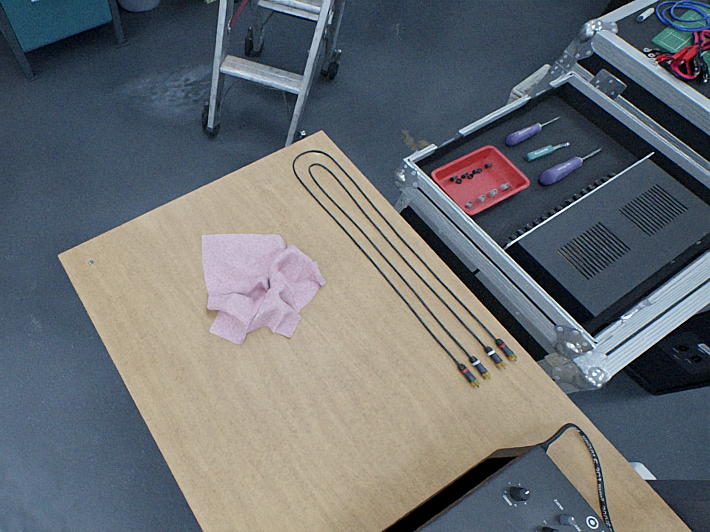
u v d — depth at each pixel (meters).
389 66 1.995
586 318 0.692
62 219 1.646
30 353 1.435
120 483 1.279
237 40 2.057
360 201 0.750
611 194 0.777
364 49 2.039
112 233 0.720
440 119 1.866
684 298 0.762
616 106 0.859
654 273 0.762
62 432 1.335
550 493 0.484
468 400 0.614
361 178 0.770
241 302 0.646
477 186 0.828
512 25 2.117
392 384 0.623
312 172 0.775
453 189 0.823
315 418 0.603
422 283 0.688
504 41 2.070
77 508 1.251
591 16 2.149
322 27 1.353
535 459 0.498
